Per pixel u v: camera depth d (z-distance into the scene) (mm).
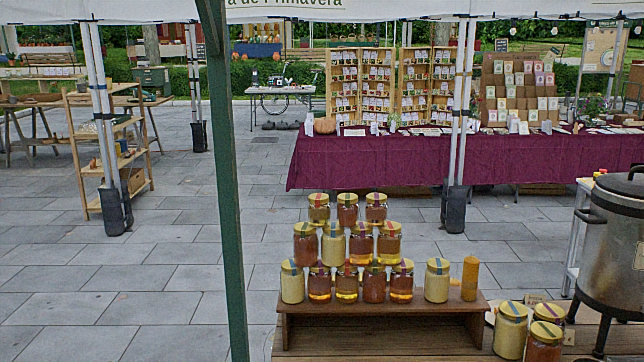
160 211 4837
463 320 1601
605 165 4705
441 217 4428
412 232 4282
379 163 4701
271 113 10059
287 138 7972
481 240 4111
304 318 1623
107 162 4208
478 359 1415
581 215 1372
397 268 1403
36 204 5066
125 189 4354
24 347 2783
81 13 3798
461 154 4161
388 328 1565
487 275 3532
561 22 33508
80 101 6278
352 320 1609
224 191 1573
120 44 34686
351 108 5134
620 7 3758
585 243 1437
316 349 1466
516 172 4733
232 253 1643
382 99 5067
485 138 4627
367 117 5207
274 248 3999
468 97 4005
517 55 5168
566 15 5215
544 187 5157
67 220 4632
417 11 3745
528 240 4098
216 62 1445
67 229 4424
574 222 3062
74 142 4368
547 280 3453
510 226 4389
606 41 9508
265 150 7204
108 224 4207
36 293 3352
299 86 8795
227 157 1537
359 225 1391
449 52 4951
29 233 4344
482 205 4908
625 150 4663
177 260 3808
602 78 11985
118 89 4566
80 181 4482
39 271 3657
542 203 4946
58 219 4659
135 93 6534
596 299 1401
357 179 4736
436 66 5070
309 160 4696
